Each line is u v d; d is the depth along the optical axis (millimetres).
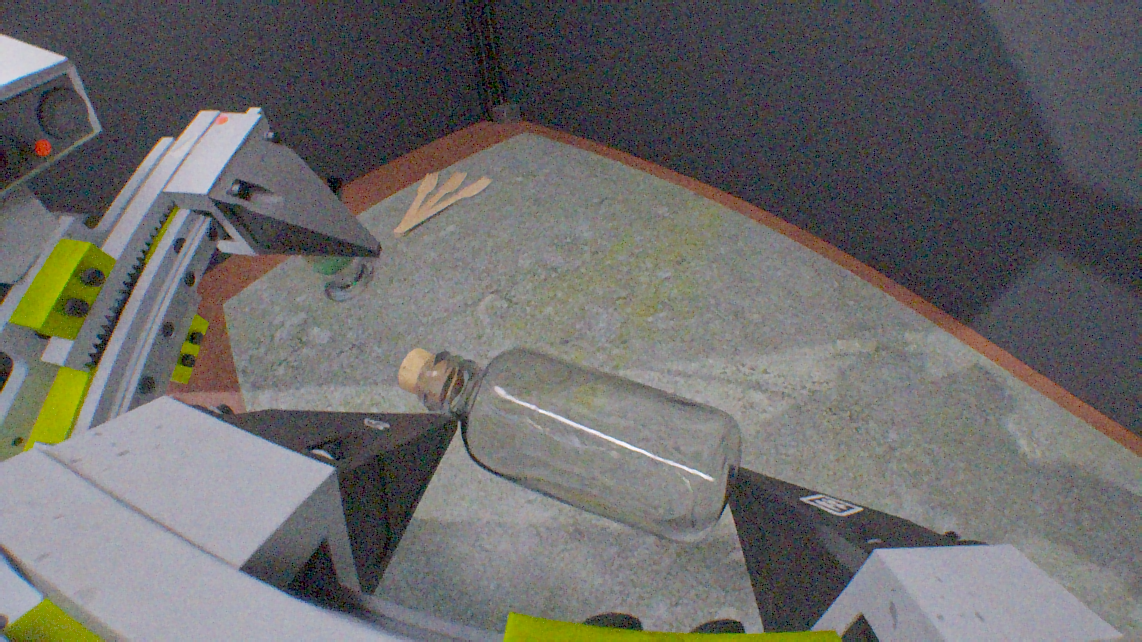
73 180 258
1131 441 189
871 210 331
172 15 255
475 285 372
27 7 163
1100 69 127
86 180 268
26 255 55
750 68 336
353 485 51
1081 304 199
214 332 361
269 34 344
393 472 67
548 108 603
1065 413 219
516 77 602
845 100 285
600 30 430
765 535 76
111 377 71
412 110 574
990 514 183
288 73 393
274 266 434
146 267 84
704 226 417
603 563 209
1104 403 208
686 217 430
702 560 204
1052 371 241
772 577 68
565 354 313
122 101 262
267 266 436
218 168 93
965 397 248
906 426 241
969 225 254
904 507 202
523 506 235
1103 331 191
